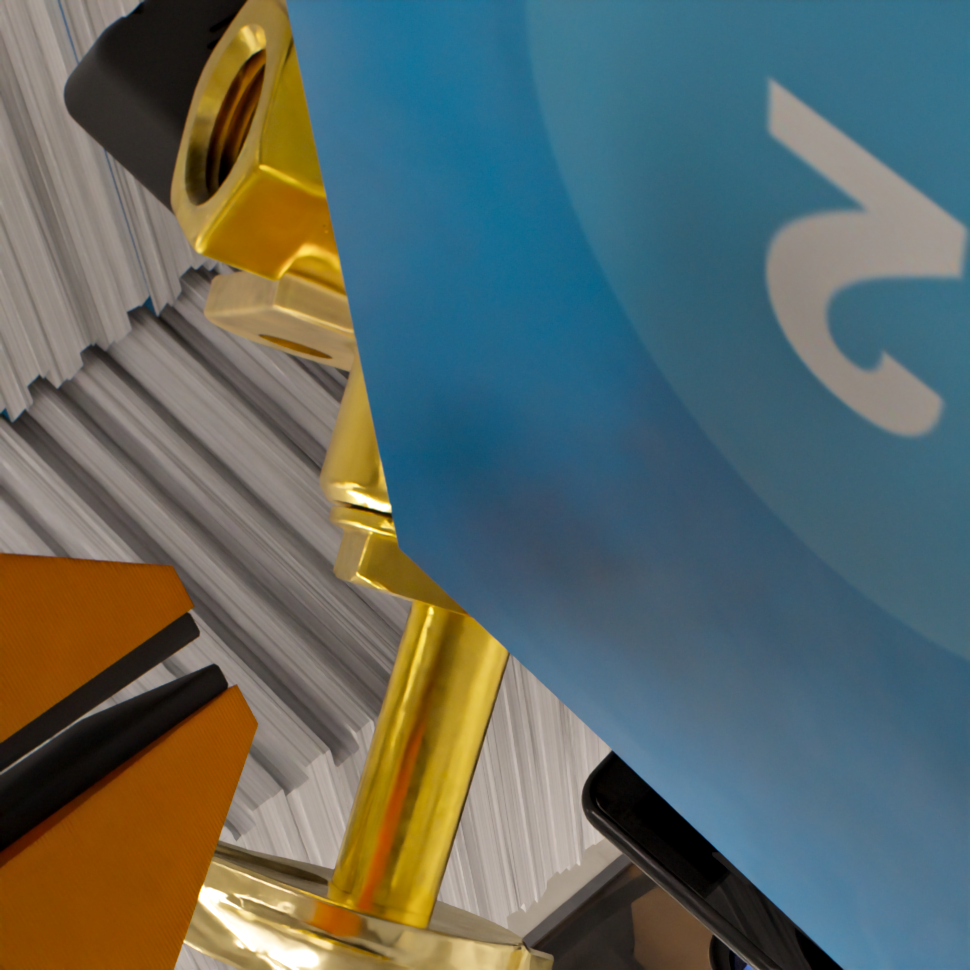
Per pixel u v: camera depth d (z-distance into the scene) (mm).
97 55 363
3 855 145
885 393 83
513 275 101
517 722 520
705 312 90
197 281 520
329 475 200
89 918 146
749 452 94
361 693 480
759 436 93
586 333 99
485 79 91
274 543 490
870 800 108
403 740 204
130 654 158
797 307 84
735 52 76
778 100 76
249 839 469
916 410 82
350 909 197
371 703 479
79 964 144
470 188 99
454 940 199
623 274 93
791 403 89
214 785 160
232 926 206
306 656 477
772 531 98
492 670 205
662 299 92
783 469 93
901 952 118
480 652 204
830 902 121
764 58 75
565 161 90
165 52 363
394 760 205
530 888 593
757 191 81
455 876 552
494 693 206
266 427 510
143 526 498
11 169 450
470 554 130
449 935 199
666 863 398
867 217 76
